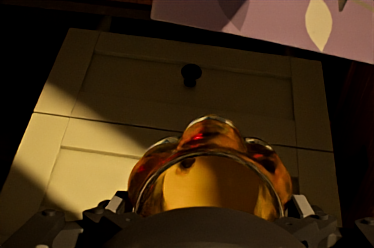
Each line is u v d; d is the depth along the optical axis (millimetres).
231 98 963
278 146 879
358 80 1081
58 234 218
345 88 1146
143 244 122
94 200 778
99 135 858
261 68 1019
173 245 116
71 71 961
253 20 212
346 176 1078
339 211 795
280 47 1214
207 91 970
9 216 732
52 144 835
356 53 217
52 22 1221
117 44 1029
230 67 1012
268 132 900
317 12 207
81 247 221
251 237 124
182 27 1203
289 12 208
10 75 1332
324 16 208
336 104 1181
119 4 307
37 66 1307
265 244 123
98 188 794
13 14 1214
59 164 818
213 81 991
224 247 114
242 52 1049
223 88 980
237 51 1049
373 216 854
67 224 226
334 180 838
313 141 895
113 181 806
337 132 1189
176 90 964
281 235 136
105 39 1037
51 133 851
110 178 810
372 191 915
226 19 213
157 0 210
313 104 961
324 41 215
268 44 1212
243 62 1027
